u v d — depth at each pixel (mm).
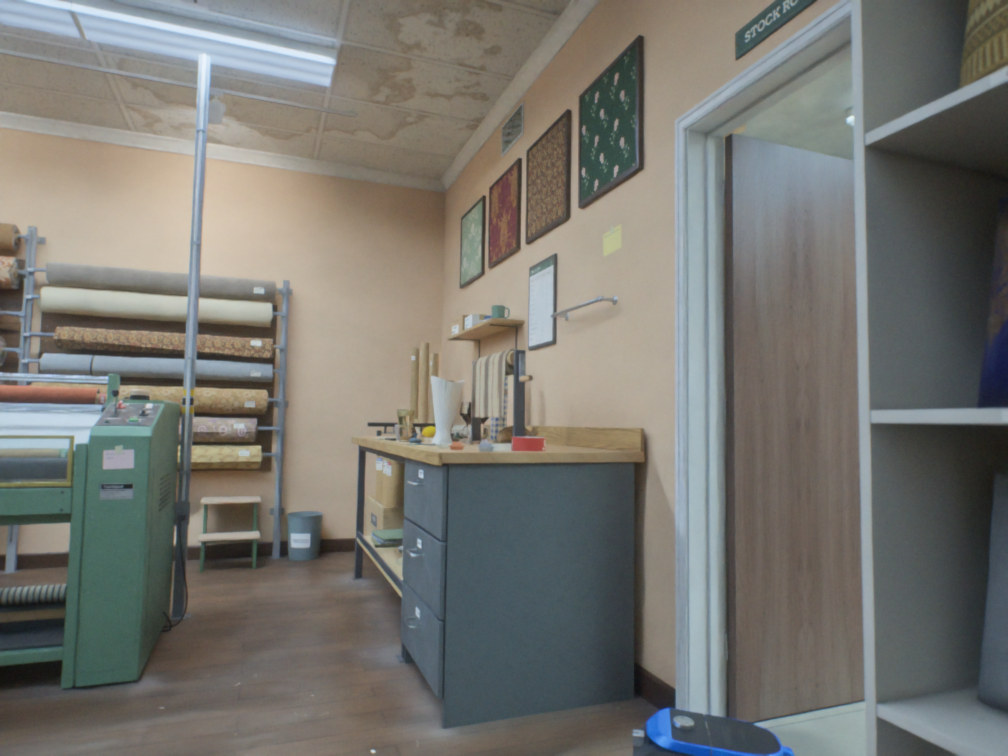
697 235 2248
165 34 3221
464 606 2144
